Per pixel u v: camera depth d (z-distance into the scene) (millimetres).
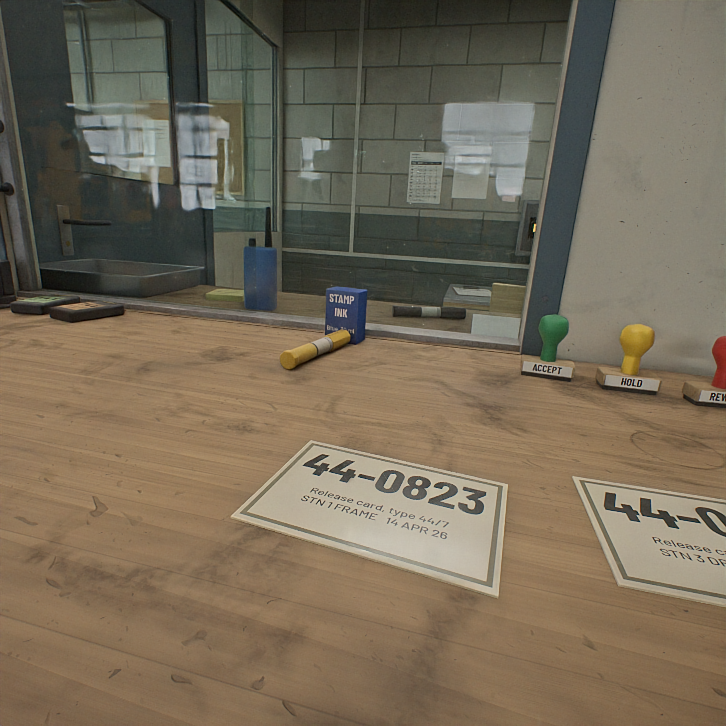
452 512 273
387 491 291
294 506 271
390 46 2697
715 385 479
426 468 322
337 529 253
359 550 237
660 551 249
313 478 301
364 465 321
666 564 239
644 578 229
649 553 247
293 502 274
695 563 241
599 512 281
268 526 252
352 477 305
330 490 289
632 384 503
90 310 696
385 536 249
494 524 264
